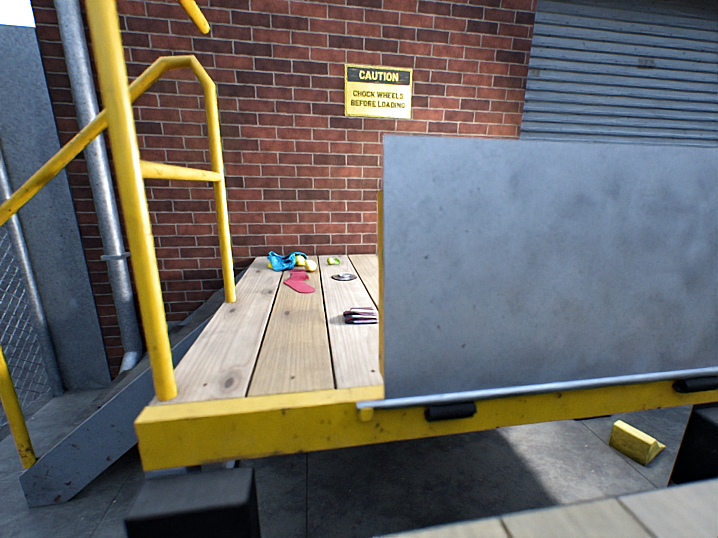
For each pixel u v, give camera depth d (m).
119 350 2.105
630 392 0.824
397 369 0.680
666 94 2.693
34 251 1.868
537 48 2.423
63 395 2.055
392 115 2.012
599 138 2.694
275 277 1.615
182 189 1.923
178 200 1.935
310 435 0.695
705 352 0.817
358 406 0.671
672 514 0.458
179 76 1.776
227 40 1.770
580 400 0.802
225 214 1.180
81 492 1.412
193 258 2.035
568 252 0.716
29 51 1.634
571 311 0.735
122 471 1.518
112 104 0.534
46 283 1.921
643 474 1.536
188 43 1.744
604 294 0.745
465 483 1.478
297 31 1.814
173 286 2.058
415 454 1.635
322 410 0.684
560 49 2.453
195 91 1.806
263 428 0.671
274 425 0.674
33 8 1.602
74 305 1.979
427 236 0.656
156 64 1.024
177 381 0.753
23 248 1.819
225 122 1.870
